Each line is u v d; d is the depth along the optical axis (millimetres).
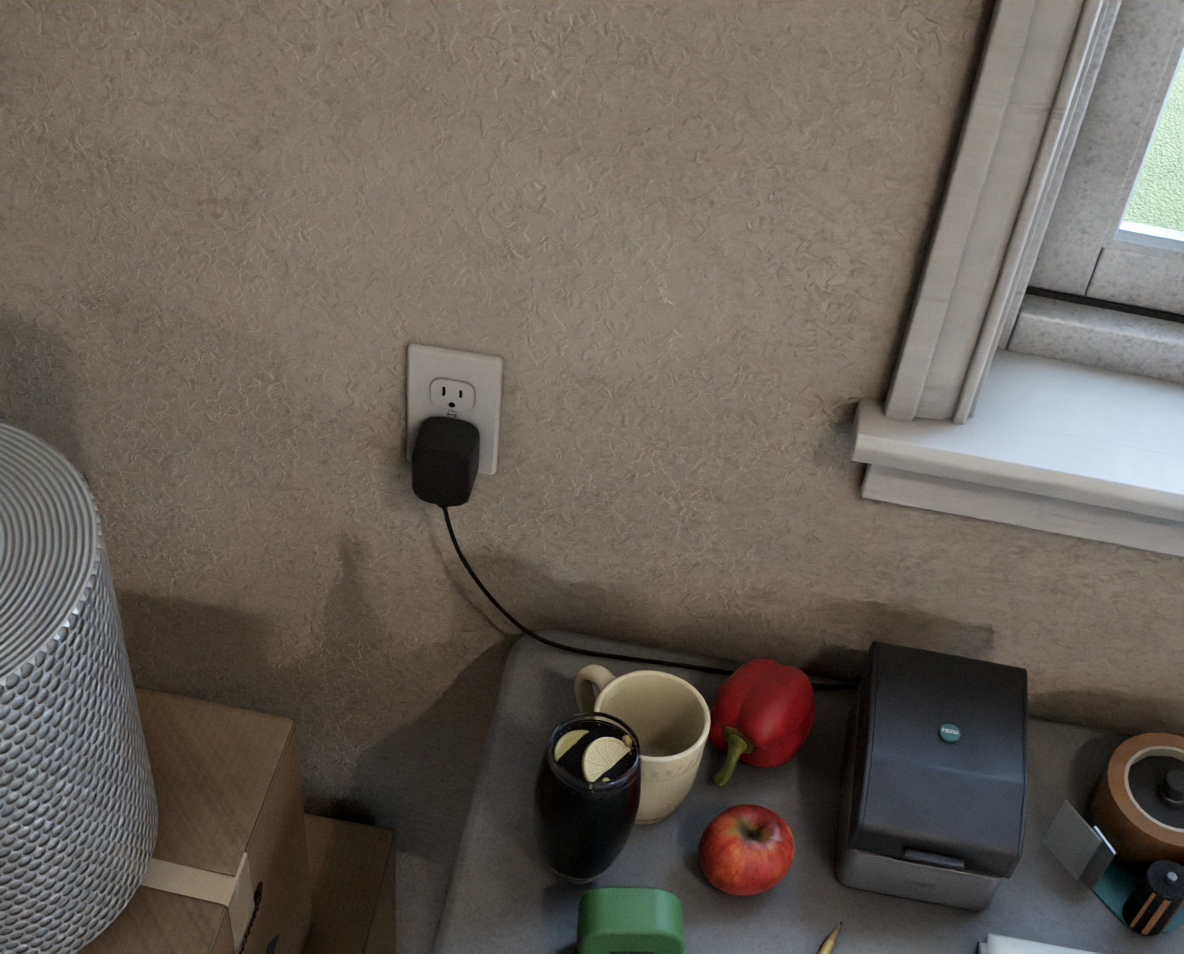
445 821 1616
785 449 1145
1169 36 948
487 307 1109
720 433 1148
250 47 988
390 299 1123
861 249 1001
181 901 1178
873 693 1164
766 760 1213
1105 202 1049
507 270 1080
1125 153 1017
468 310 1115
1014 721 1149
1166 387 1108
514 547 1289
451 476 1185
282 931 1391
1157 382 1111
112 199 1107
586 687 1223
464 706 1464
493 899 1170
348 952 1510
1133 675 1234
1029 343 1120
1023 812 1106
